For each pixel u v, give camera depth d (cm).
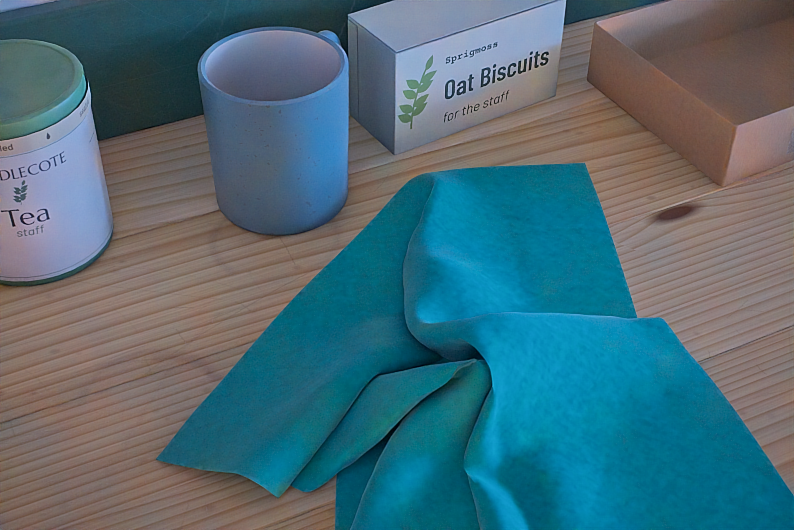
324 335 59.3
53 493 51.9
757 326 60.6
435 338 55.0
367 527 49.5
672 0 78.4
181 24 70.3
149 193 68.8
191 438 53.8
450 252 63.0
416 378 52.7
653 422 55.3
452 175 69.5
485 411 51.8
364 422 52.6
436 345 55.4
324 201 65.1
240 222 65.6
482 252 64.5
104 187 63.5
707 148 69.7
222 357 58.5
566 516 50.3
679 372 57.7
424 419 52.3
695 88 78.0
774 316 61.2
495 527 48.8
